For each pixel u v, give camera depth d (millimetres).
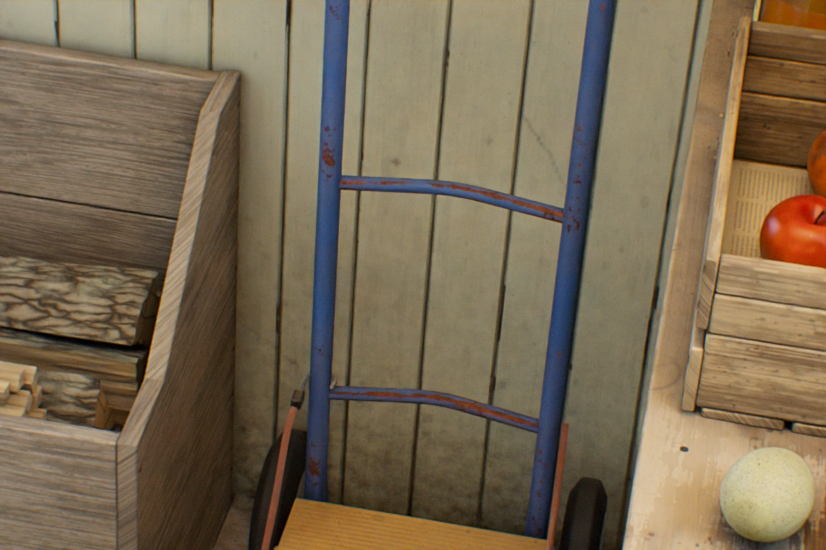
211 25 2455
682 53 2364
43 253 2632
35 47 2491
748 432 1548
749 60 1795
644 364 2598
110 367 2426
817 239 1644
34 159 2560
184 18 2451
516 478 2723
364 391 2447
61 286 2456
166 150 2520
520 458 2705
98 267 2488
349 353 2669
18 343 2428
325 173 2275
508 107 2438
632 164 2449
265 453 2775
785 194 1803
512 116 2443
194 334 2439
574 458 2689
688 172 1842
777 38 1780
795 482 1420
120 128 2515
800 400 1534
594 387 2626
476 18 2385
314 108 2484
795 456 1444
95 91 2494
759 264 1486
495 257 2550
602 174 2463
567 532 2518
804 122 1817
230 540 2741
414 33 2409
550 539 2390
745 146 1839
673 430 1544
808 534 1460
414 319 2619
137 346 2488
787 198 1798
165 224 2577
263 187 2555
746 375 1531
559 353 2348
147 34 2471
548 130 2445
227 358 2644
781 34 1778
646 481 1495
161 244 2593
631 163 2449
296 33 2436
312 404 2449
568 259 2279
